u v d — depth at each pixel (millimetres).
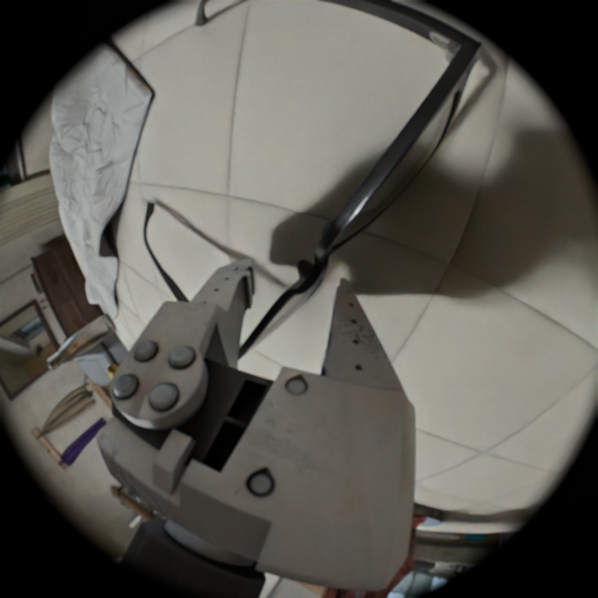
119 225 211
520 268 61
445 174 63
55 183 209
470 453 119
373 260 95
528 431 84
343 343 63
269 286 134
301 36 54
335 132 74
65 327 1283
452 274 79
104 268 299
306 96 70
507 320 73
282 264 121
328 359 57
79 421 1353
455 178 62
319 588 782
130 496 1376
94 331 483
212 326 54
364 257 96
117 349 1173
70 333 1308
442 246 77
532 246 55
